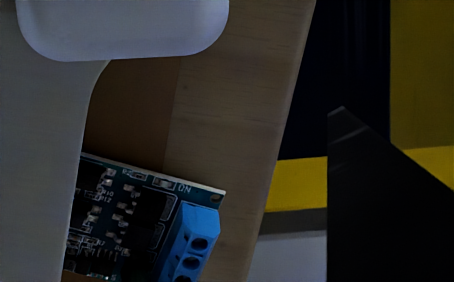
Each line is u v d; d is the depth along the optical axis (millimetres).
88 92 172
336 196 102
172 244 279
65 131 176
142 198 276
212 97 269
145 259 286
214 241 276
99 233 284
